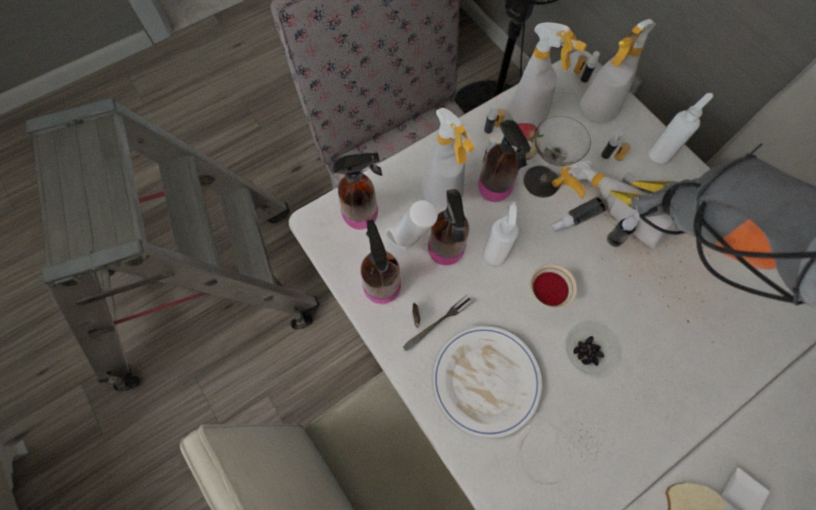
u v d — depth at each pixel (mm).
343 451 1215
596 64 1298
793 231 634
